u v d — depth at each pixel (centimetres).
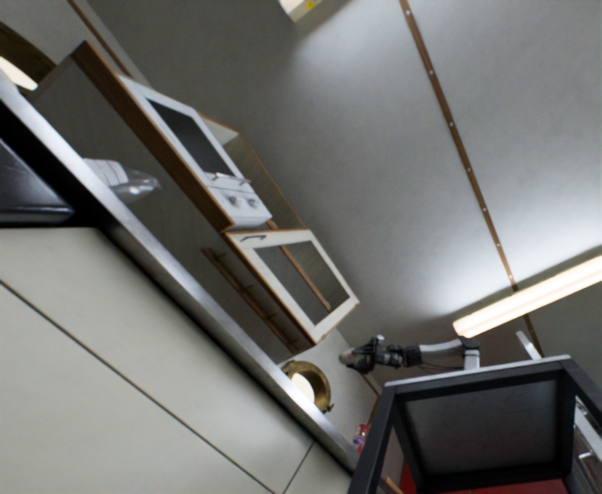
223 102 128.2
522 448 63.0
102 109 72.4
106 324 36.7
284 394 55.8
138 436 34.8
